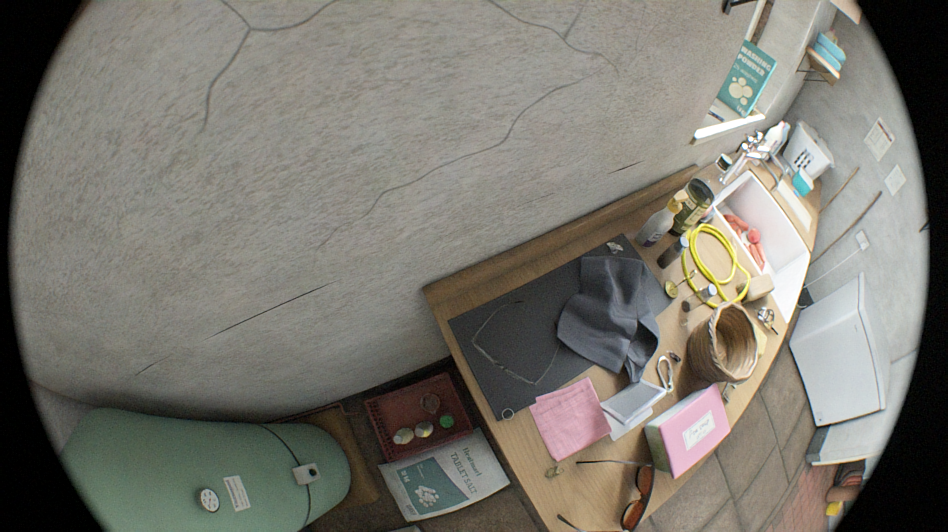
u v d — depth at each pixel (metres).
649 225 0.537
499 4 0.152
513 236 0.479
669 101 0.337
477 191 0.335
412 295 0.489
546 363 0.462
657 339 0.432
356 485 0.881
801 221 0.648
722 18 0.200
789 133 1.053
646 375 0.439
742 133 0.714
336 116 0.178
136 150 0.088
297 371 0.550
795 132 0.766
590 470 0.357
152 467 0.155
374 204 0.272
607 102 0.291
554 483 0.350
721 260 0.564
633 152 0.425
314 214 0.243
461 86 0.206
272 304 0.317
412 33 0.151
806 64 0.470
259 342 0.376
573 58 0.218
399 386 1.248
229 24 0.082
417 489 0.910
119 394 0.222
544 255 0.579
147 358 0.231
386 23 0.137
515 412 0.419
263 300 0.301
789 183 0.790
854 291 0.573
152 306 0.184
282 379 0.552
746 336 0.383
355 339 0.546
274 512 0.387
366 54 0.150
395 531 0.814
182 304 0.216
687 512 0.739
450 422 1.070
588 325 0.491
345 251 0.308
